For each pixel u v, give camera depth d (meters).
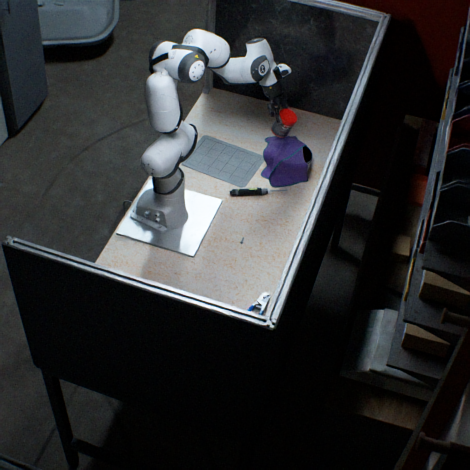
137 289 1.924
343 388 2.263
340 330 3.550
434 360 2.008
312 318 3.590
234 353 1.979
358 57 3.119
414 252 2.238
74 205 4.014
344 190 2.924
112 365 2.244
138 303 1.967
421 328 1.862
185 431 3.148
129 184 4.145
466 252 1.737
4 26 3.839
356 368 2.248
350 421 2.249
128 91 4.721
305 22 3.086
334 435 2.335
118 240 2.814
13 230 3.868
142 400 2.336
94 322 2.107
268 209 2.967
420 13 3.106
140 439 3.109
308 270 2.312
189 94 4.729
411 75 3.335
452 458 1.291
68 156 4.277
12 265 2.049
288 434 3.163
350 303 3.663
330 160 2.297
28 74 4.249
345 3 2.960
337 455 2.417
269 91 2.874
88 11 4.740
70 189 4.095
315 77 3.263
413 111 3.466
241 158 3.159
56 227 3.899
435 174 2.173
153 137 4.426
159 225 2.848
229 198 2.997
